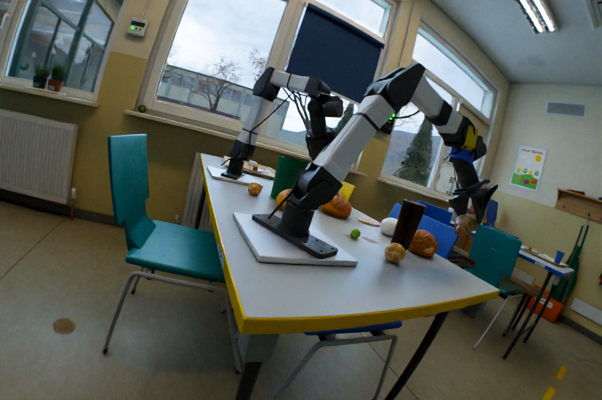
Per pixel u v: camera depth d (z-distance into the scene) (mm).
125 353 792
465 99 2927
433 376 1104
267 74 948
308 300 333
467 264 3039
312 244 495
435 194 3087
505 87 3180
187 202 1858
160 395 684
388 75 540
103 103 1534
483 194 575
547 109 2630
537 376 1079
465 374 1130
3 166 1223
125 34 1462
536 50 2156
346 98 2267
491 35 2389
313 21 1985
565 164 2365
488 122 3243
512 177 3085
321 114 860
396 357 1238
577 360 1217
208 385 806
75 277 1056
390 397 668
